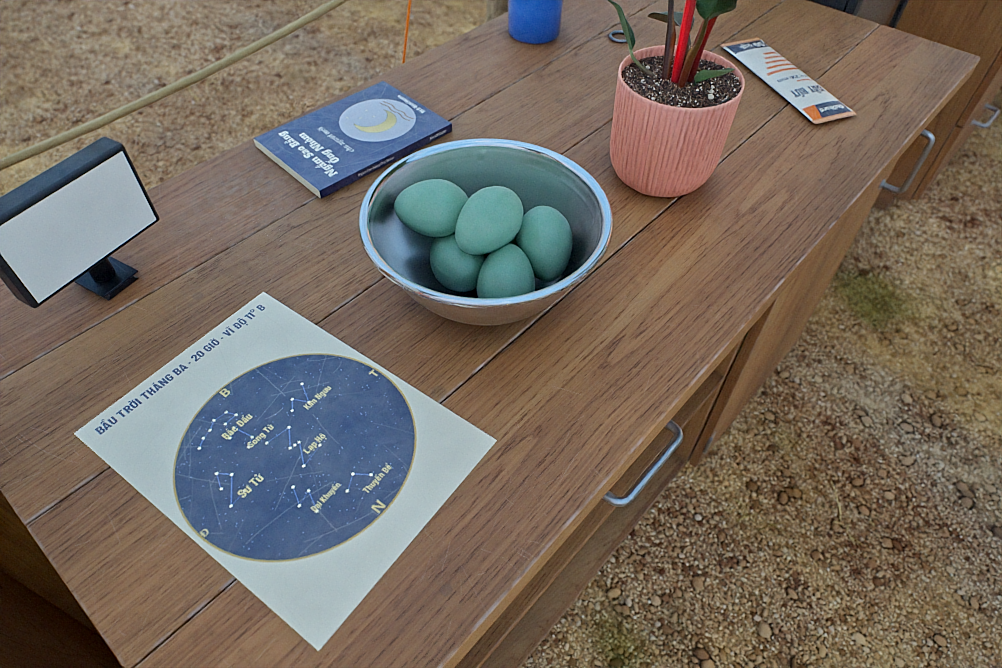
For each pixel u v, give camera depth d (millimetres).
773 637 1233
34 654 721
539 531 546
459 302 574
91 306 698
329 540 538
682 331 687
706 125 730
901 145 907
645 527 1368
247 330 679
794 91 970
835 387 1602
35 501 557
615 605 1266
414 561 528
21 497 559
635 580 1297
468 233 643
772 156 886
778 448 1492
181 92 2407
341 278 729
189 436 598
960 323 1741
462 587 516
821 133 922
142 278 725
